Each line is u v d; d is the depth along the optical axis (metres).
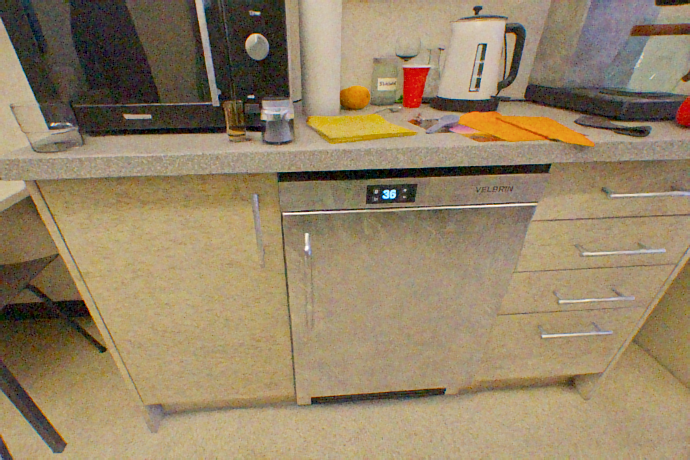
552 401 1.101
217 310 0.781
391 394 1.052
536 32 1.022
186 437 1.010
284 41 0.592
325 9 0.705
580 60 0.849
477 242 0.704
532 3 0.981
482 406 1.088
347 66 1.033
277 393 0.963
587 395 1.091
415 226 0.672
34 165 0.539
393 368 0.905
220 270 0.722
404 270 0.730
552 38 0.900
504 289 0.781
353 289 0.748
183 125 0.654
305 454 0.965
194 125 0.655
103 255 0.681
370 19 0.973
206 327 0.807
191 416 1.068
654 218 0.733
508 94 1.112
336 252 0.691
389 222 0.663
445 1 0.963
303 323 0.792
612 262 0.792
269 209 0.654
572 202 0.696
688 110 0.653
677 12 1.021
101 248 0.672
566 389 1.139
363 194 0.627
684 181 0.689
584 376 1.100
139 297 0.744
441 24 0.992
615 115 0.732
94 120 0.637
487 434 1.010
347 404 1.099
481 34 0.785
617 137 0.612
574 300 0.793
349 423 1.043
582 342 0.942
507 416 1.058
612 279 0.821
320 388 0.928
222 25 0.574
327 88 0.787
